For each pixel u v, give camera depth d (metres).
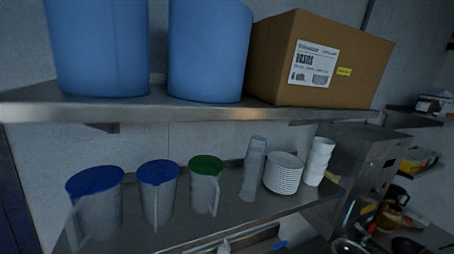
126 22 0.278
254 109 0.375
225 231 0.478
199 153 0.705
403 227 1.354
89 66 0.270
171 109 0.299
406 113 1.146
